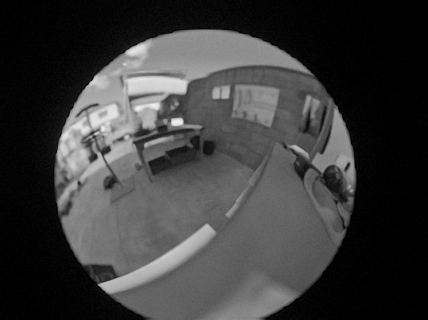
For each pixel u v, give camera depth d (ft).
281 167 0.305
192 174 4.485
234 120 4.608
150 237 1.936
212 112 5.443
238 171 5.021
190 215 2.766
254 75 1.733
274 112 2.486
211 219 2.704
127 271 0.771
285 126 2.468
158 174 4.309
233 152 6.058
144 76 2.490
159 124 10.558
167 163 4.571
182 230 2.324
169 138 9.938
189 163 5.314
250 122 3.907
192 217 2.715
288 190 0.186
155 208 2.785
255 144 4.426
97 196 2.334
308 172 0.202
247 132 4.424
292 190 0.186
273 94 1.877
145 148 7.529
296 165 0.306
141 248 1.567
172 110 9.352
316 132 0.628
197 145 6.760
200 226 2.489
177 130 3.215
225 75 2.708
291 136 2.459
